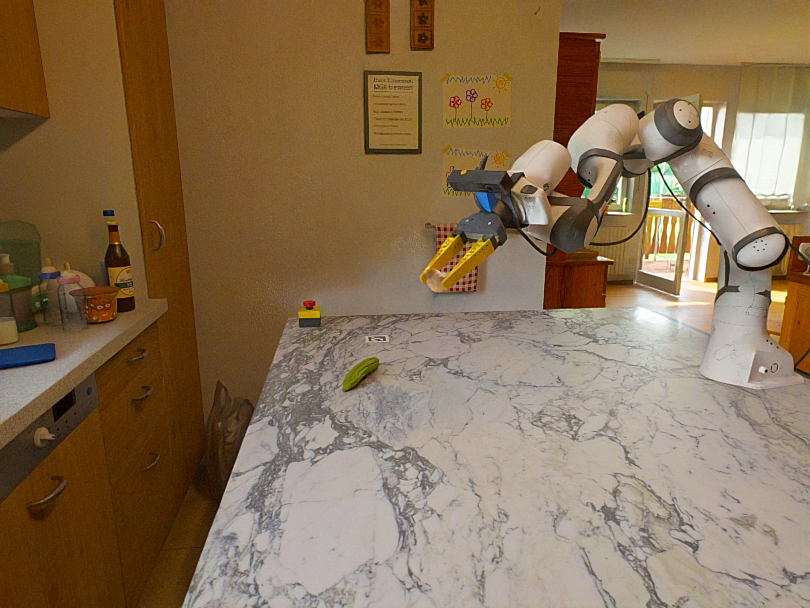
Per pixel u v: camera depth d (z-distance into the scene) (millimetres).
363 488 855
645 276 6584
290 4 2135
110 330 1416
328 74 2213
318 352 1519
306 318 1764
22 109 1474
